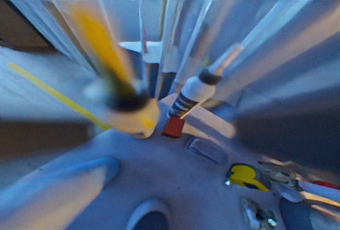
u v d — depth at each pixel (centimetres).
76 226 11.6
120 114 5.4
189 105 15.9
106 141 18.1
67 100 86.5
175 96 33.2
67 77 101.0
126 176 15.9
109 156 16.8
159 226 12.0
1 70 83.6
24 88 80.9
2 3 82.2
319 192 22.2
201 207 16.7
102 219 12.5
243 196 20.2
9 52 96.6
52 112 76.9
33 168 56.2
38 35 107.7
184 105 16.4
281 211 20.3
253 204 18.2
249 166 20.2
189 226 14.8
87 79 107.8
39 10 59.3
